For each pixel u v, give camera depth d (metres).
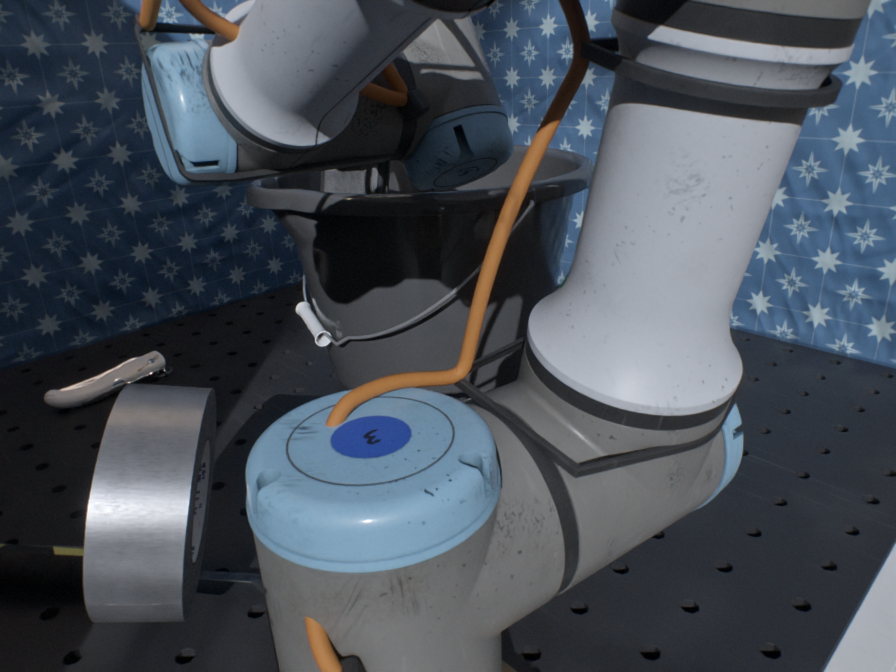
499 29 1.002
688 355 0.247
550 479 0.249
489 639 0.244
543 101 0.984
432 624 0.217
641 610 0.442
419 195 0.545
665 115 0.208
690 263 0.228
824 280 0.778
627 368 0.248
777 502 0.549
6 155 0.798
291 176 0.735
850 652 0.408
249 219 1.041
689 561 0.483
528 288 0.643
